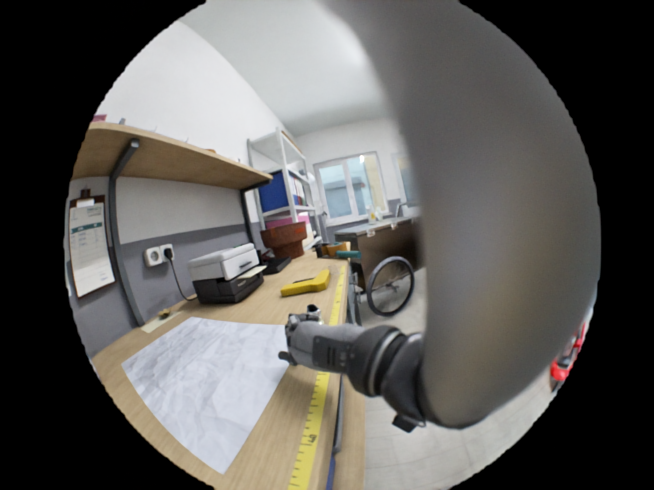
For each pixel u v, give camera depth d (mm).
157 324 360
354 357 114
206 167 650
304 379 188
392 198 3209
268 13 525
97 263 208
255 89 1535
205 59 654
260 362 226
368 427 618
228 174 838
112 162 220
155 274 487
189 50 449
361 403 666
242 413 129
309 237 1803
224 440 85
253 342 282
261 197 1484
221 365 216
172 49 293
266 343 277
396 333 123
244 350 258
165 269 544
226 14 351
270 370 208
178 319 401
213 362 222
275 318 369
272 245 974
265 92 1654
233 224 1112
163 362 197
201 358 230
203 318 403
